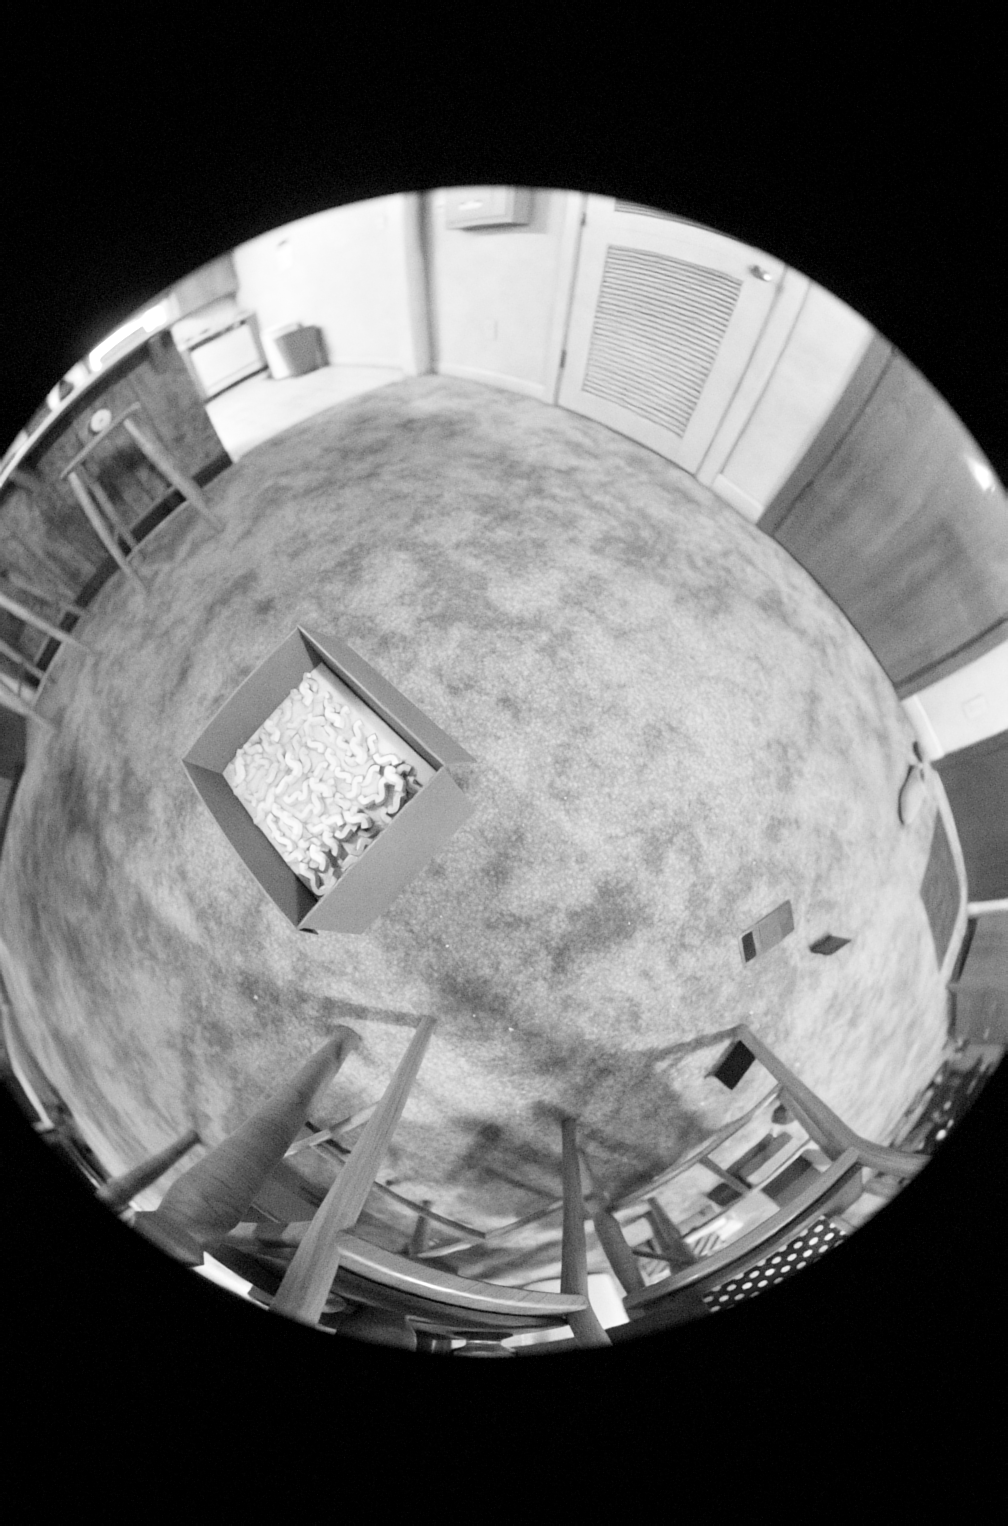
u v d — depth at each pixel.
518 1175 0.432
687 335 0.388
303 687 0.472
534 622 0.694
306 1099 0.290
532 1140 0.460
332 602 0.699
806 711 0.678
